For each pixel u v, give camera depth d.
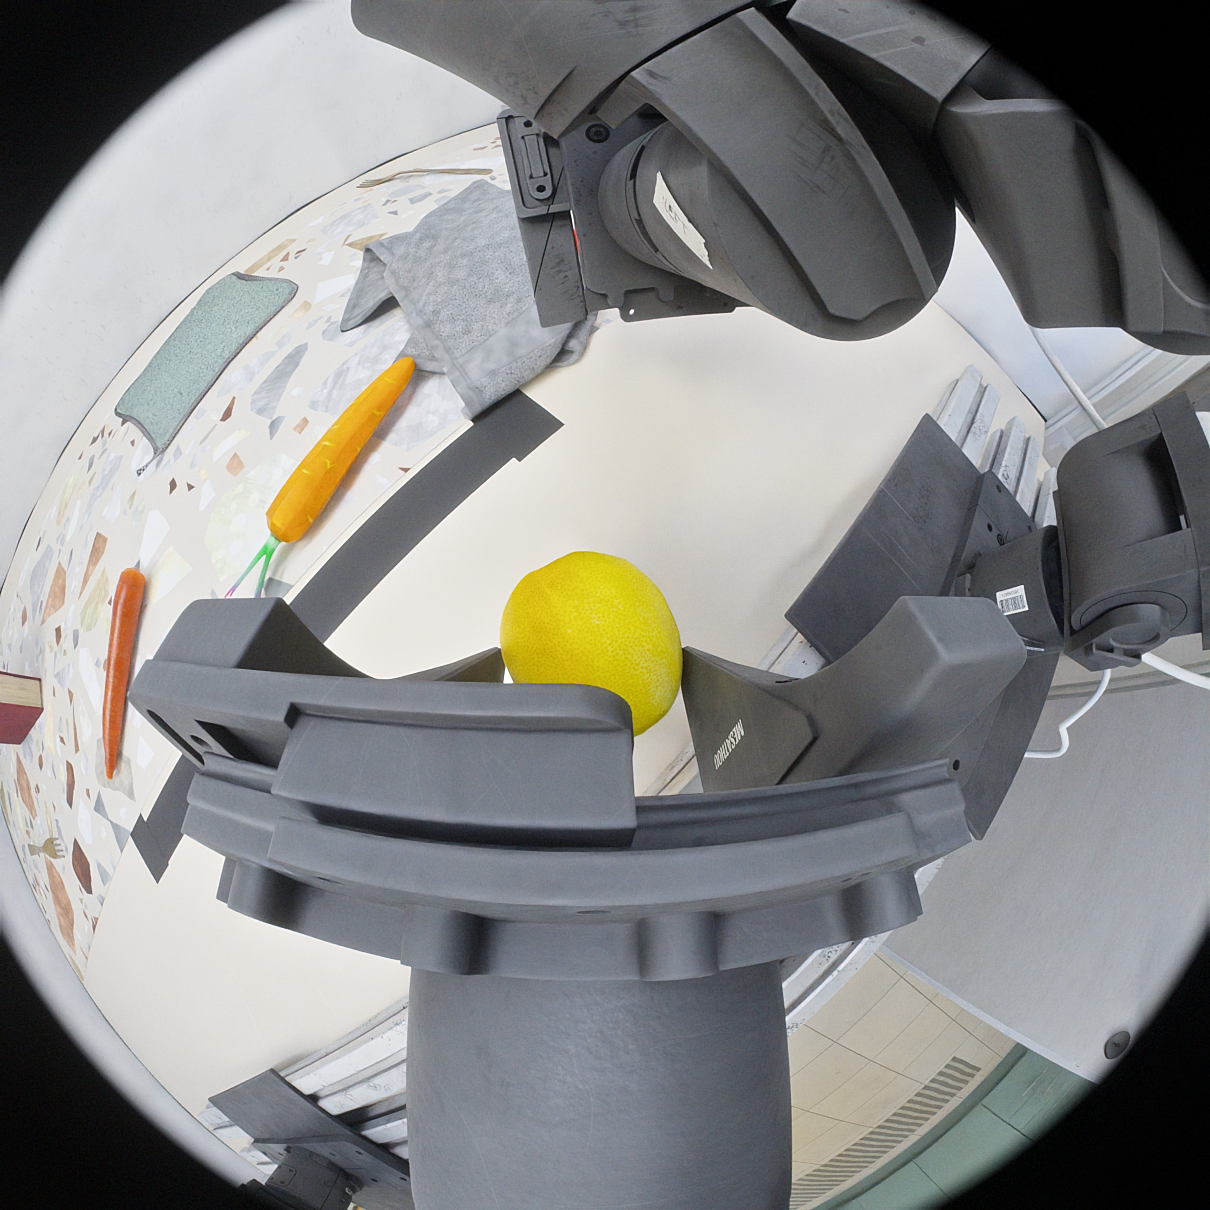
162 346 0.256
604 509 0.241
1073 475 0.097
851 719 0.054
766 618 0.234
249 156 0.188
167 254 0.208
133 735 0.188
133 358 0.261
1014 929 0.447
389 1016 0.157
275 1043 0.146
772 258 0.054
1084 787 0.515
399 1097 0.145
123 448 0.234
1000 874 0.596
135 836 0.171
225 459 0.235
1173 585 0.051
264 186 0.247
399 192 0.316
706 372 0.267
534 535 0.236
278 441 0.240
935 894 0.731
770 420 0.262
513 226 0.213
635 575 0.136
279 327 0.264
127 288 0.190
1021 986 0.321
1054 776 0.630
